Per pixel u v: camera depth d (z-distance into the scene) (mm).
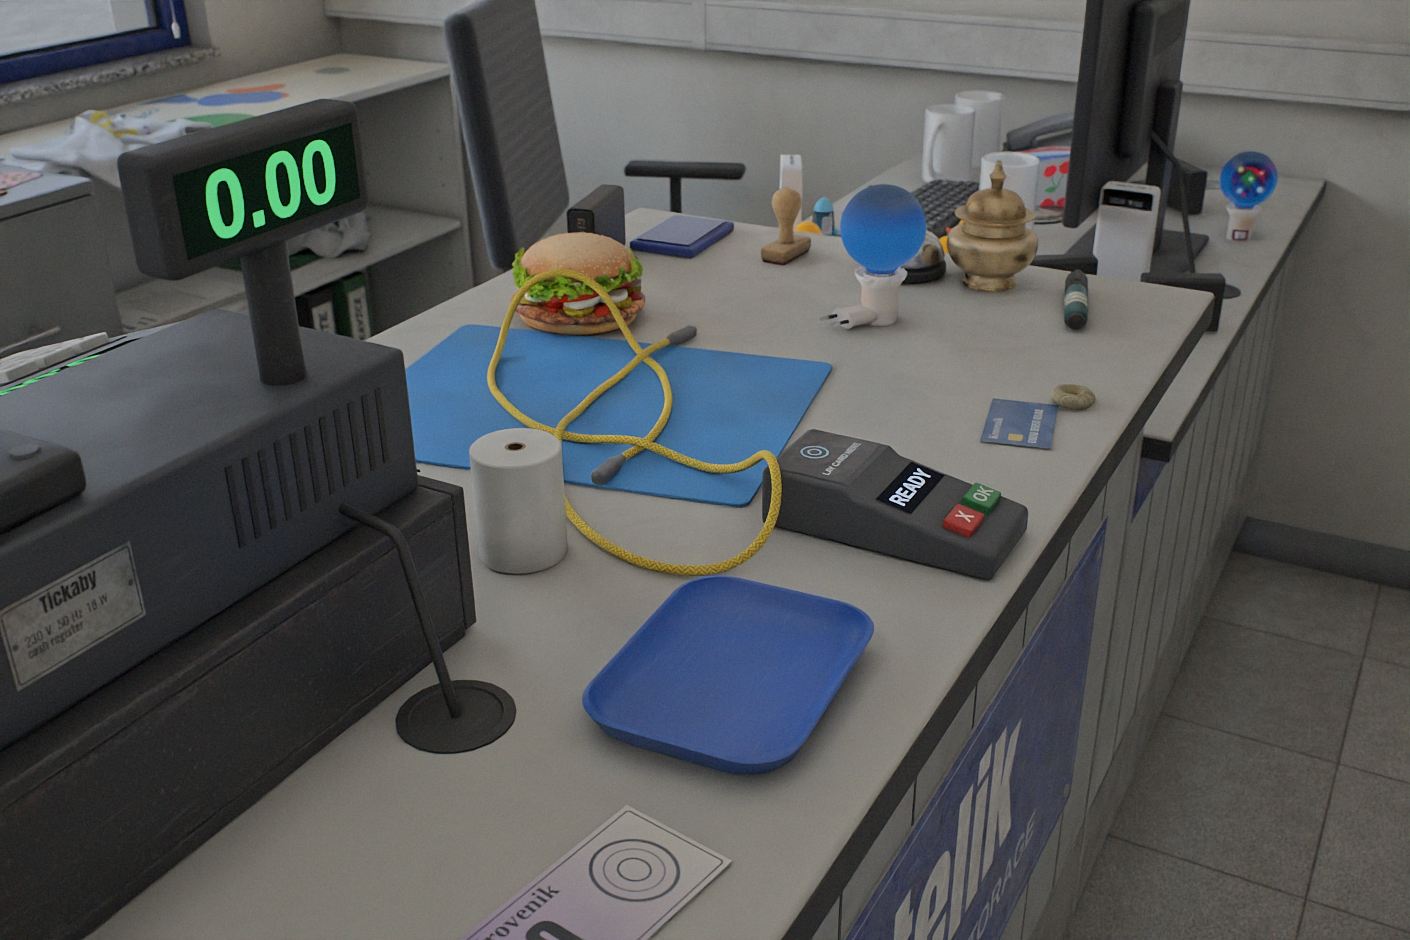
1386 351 2490
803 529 973
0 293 2223
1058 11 2533
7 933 606
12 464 610
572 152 3176
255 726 717
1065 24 2489
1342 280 2479
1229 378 2067
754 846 697
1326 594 2627
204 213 663
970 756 1109
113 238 2866
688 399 1183
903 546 938
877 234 1276
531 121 2657
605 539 961
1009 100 2641
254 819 719
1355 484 2611
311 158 716
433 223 3308
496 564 934
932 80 2699
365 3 3233
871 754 760
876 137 2802
